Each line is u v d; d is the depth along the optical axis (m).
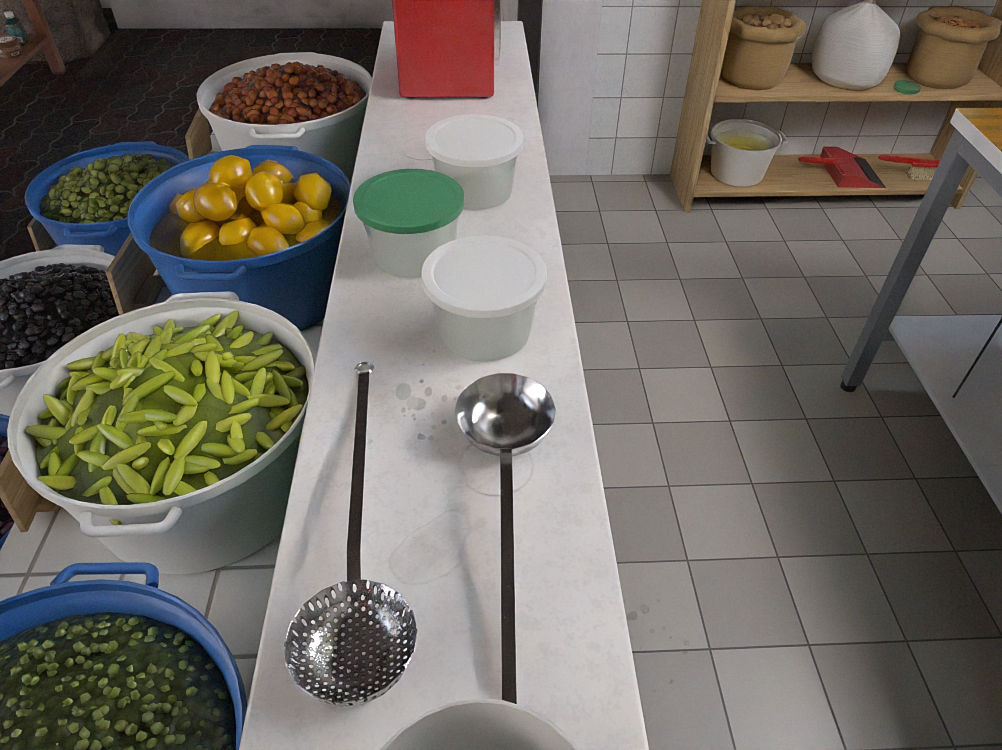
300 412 0.784
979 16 2.351
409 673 0.520
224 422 0.740
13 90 3.242
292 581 0.570
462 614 0.553
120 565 0.628
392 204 0.815
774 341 2.136
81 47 3.457
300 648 0.518
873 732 1.364
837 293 2.302
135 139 2.941
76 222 1.340
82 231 1.318
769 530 1.675
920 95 2.362
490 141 0.922
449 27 1.108
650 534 1.662
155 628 0.605
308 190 1.027
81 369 0.815
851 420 1.920
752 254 2.444
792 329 2.176
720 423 1.905
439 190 0.837
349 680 0.513
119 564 0.629
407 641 0.524
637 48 2.475
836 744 1.348
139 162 1.439
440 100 1.179
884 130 2.726
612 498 1.731
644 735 0.494
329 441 0.671
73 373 0.794
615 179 2.777
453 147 0.910
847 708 1.394
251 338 0.846
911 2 2.415
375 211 0.804
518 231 0.918
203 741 0.543
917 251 1.676
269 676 0.517
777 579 1.587
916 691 1.420
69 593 0.615
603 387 1.992
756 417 1.922
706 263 2.404
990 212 2.654
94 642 0.593
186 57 3.528
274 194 1.001
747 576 1.591
